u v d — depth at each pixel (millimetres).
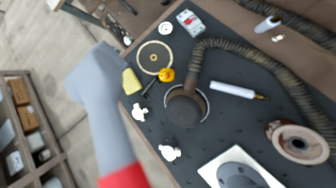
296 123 344
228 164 411
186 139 489
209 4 492
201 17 497
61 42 2097
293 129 317
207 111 461
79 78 207
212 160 440
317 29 348
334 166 323
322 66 359
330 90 350
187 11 475
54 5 911
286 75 364
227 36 456
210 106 463
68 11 1019
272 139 332
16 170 1489
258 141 402
